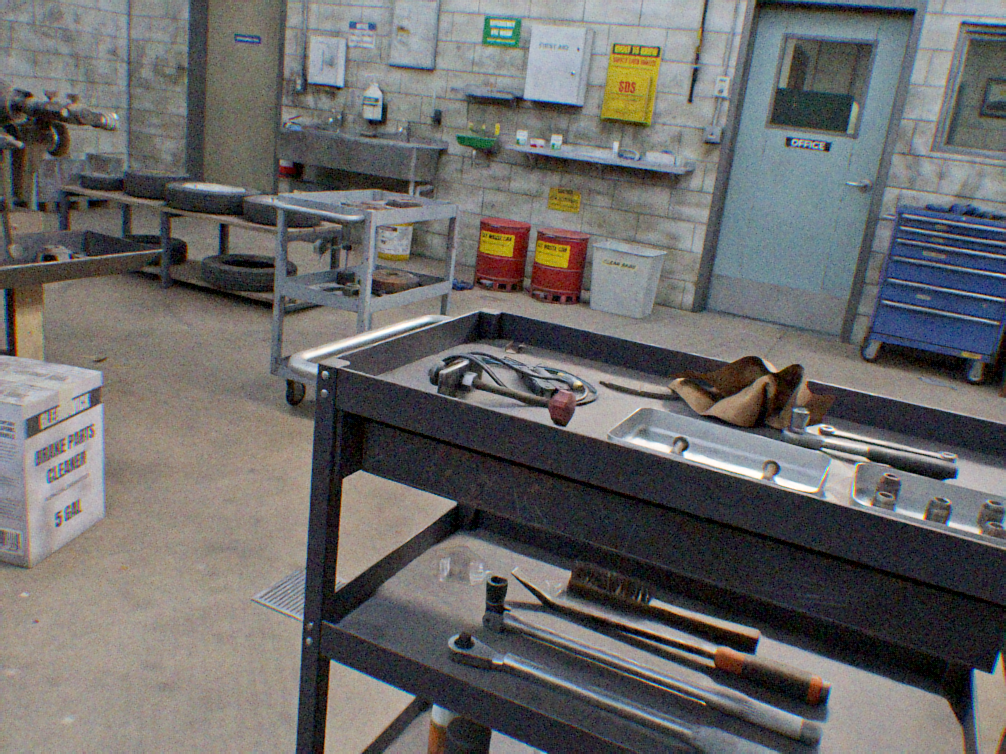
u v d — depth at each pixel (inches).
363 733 64.73
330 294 118.82
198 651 71.65
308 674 44.01
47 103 97.46
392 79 261.33
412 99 259.79
